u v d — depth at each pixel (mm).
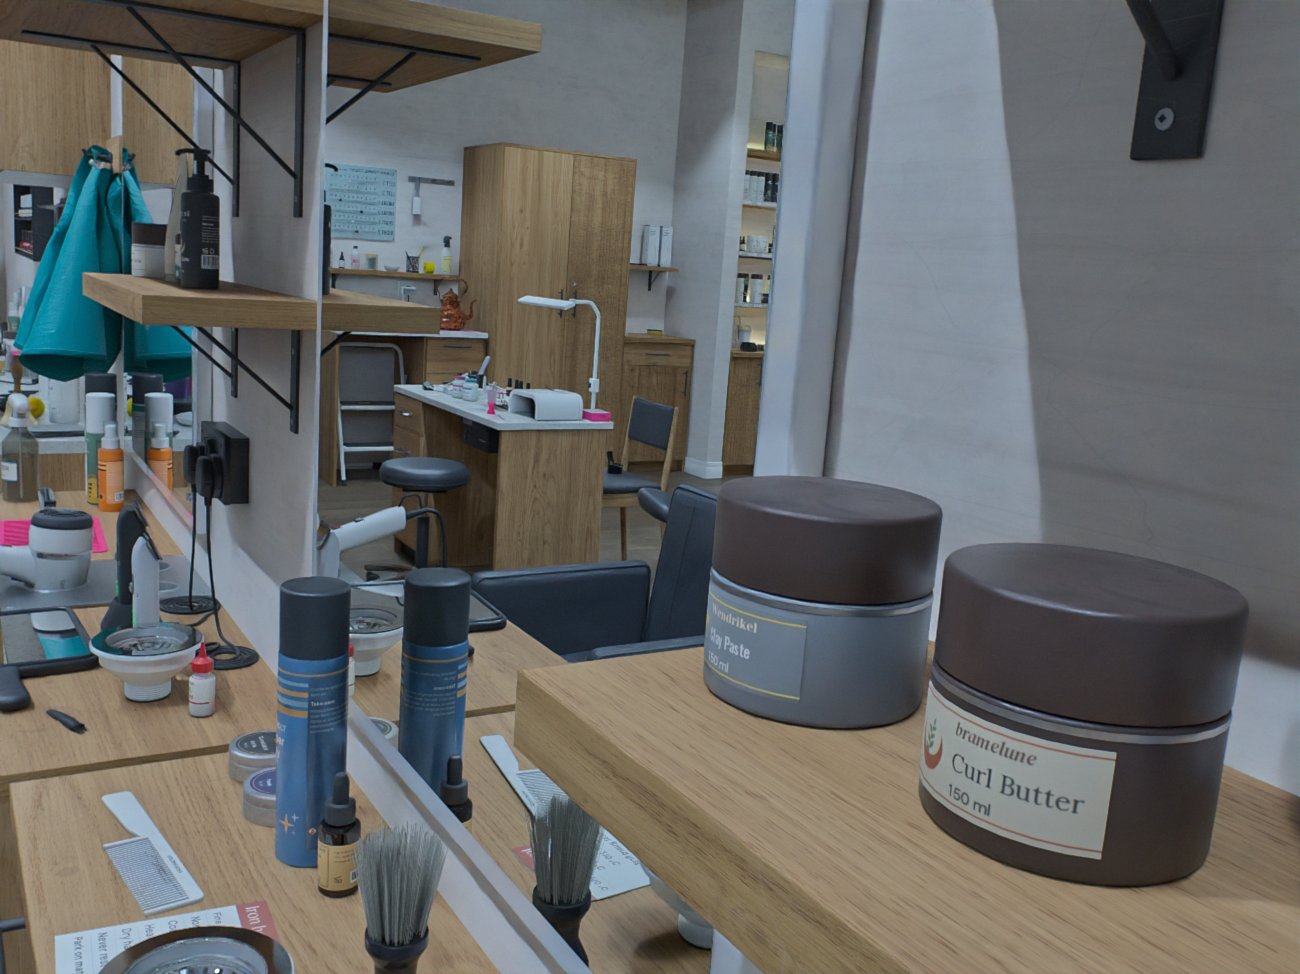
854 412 507
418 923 783
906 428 480
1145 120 377
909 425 479
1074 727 277
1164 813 280
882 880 279
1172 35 368
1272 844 313
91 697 1303
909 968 245
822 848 293
